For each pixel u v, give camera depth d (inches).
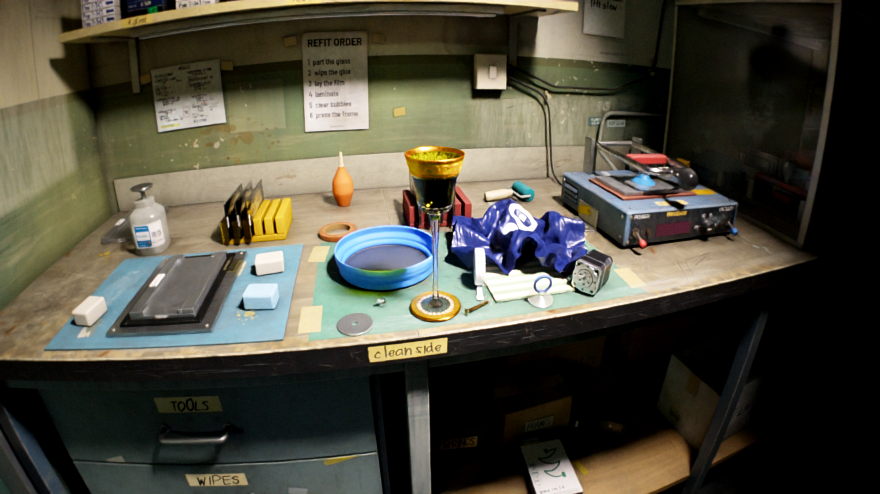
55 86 28.50
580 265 24.74
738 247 30.90
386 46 40.71
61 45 28.84
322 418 25.38
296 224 35.59
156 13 27.51
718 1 36.35
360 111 42.09
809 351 53.49
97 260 28.46
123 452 23.17
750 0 32.25
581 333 25.63
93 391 21.30
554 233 30.40
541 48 44.06
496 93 44.69
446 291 25.67
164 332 20.29
